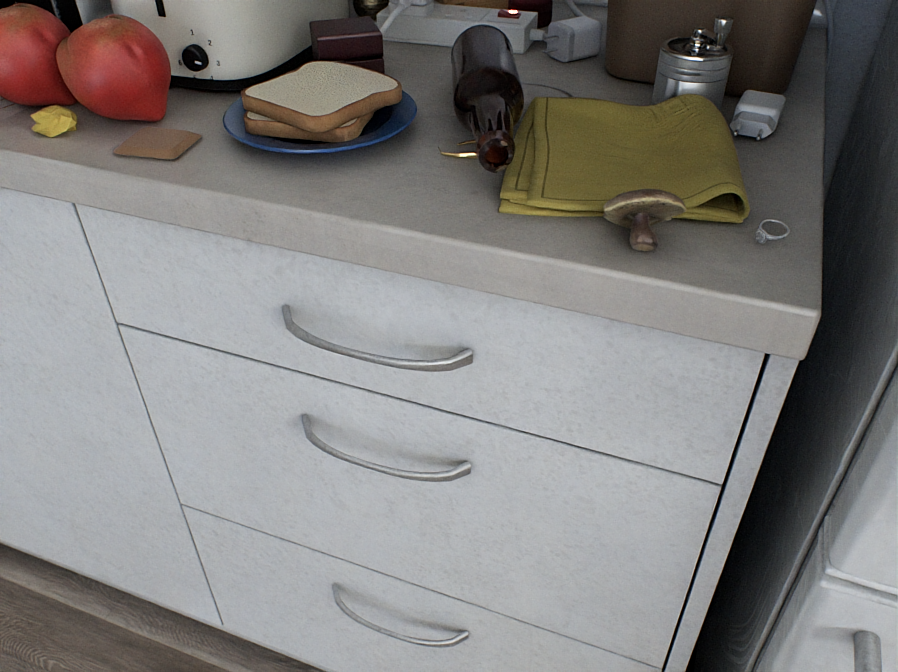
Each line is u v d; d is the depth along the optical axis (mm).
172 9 706
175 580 1096
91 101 662
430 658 950
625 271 501
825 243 893
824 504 588
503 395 632
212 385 777
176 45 726
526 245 527
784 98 676
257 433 798
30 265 771
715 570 663
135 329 771
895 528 488
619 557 700
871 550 506
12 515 1177
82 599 1341
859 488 494
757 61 706
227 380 763
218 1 693
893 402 465
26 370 899
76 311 789
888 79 741
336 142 628
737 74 721
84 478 1010
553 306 535
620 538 684
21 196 711
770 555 761
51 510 1111
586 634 793
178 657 1255
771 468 892
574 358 581
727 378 540
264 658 1253
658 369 558
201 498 925
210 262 669
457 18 848
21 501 1133
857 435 540
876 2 880
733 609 926
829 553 534
